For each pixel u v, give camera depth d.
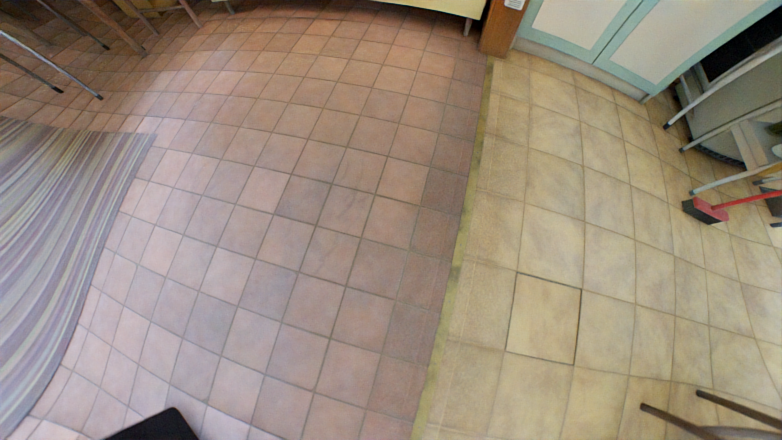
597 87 0.914
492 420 0.573
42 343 0.575
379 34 0.956
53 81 0.937
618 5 0.581
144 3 1.015
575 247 0.703
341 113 0.824
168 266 0.668
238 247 0.688
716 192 0.793
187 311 0.633
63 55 1.000
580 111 0.862
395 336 0.630
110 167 0.764
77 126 0.844
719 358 0.597
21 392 0.537
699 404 0.558
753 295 0.661
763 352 0.604
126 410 0.542
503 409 0.580
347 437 0.559
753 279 0.679
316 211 0.721
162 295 0.643
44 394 0.541
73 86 0.928
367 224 0.712
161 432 0.445
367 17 0.996
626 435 0.544
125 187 0.736
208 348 0.608
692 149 0.856
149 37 1.029
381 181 0.751
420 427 0.566
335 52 0.918
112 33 1.061
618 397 0.579
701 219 0.732
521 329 0.637
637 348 0.617
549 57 0.930
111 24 0.791
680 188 0.785
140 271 0.660
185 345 0.607
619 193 0.761
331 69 0.888
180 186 0.743
